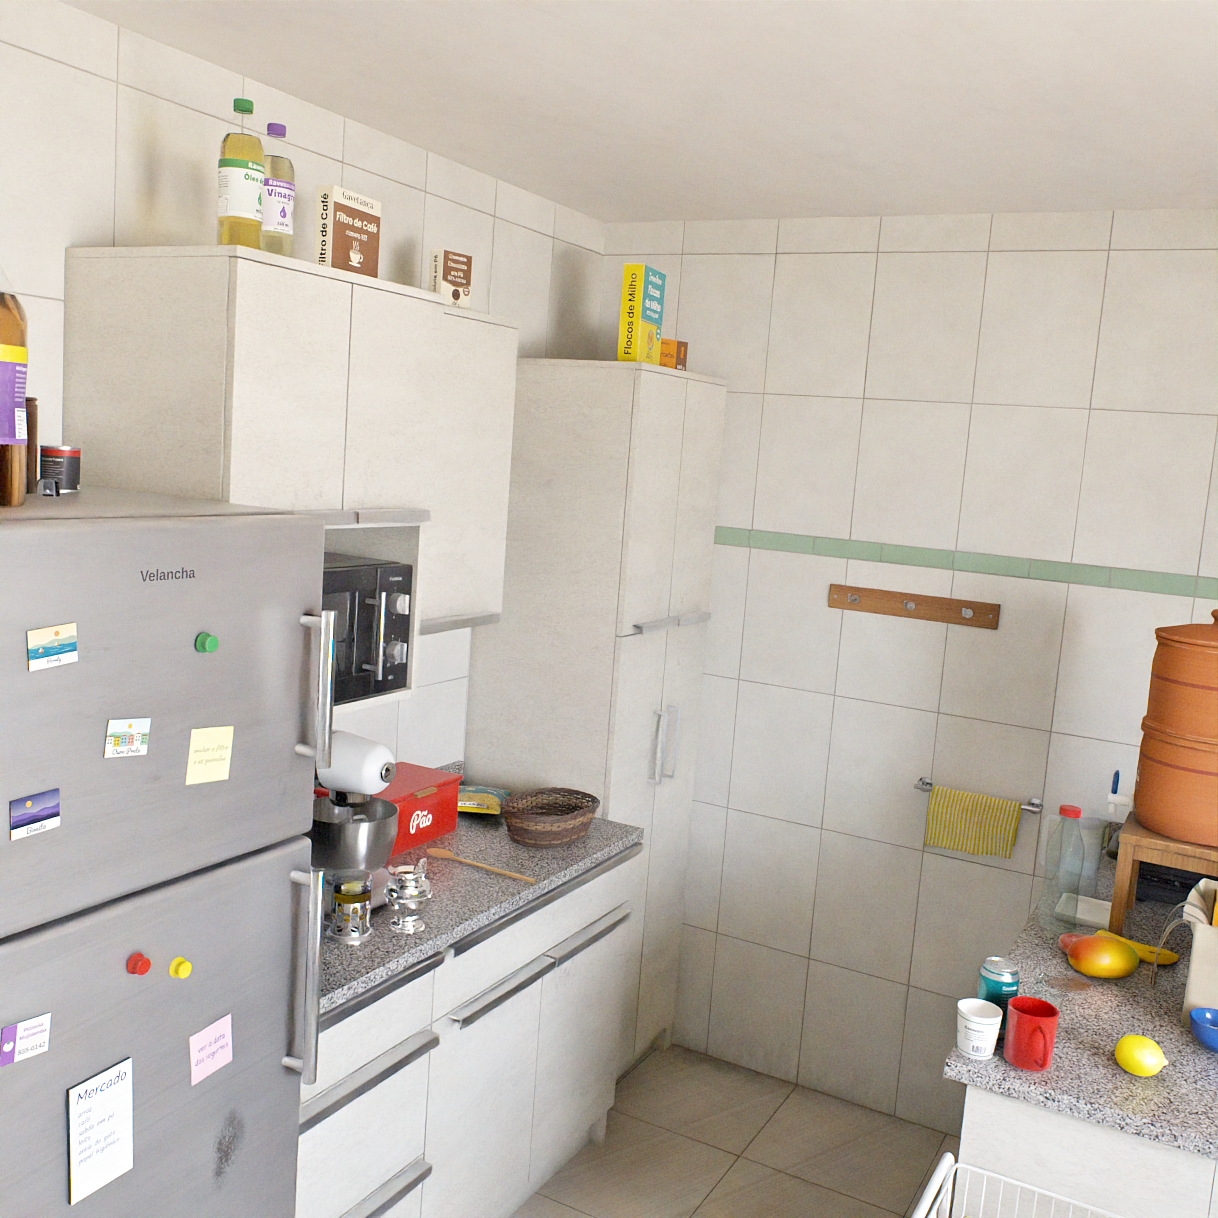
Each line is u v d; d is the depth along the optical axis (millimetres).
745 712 3678
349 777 2461
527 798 3105
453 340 2665
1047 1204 1940
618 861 3037
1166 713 2494
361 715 3033
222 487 2017
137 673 1550
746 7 1875
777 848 3662
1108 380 3122
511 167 3101
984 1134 1980
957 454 3319
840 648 3520
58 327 2159
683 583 3478
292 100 2578
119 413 2115
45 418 2158
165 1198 1707
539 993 2832
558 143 2816
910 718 3437
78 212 2165
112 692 1520
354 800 2493
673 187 3196
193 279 2006
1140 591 3126
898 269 3357
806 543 3545
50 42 2078
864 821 3525
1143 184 2796
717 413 3539
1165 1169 1850
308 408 2142
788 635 3593
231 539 1662
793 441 3540
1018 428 3237
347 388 2229
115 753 1531
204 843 1688
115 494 1912
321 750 1797
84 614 1469
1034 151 2581
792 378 3527
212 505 1830
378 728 3099
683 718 3596
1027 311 3204
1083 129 2393
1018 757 3304
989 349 3257
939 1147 3409
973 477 3303
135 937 1601
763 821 3677
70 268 2146
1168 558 3087
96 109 2172
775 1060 3719
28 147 2067
